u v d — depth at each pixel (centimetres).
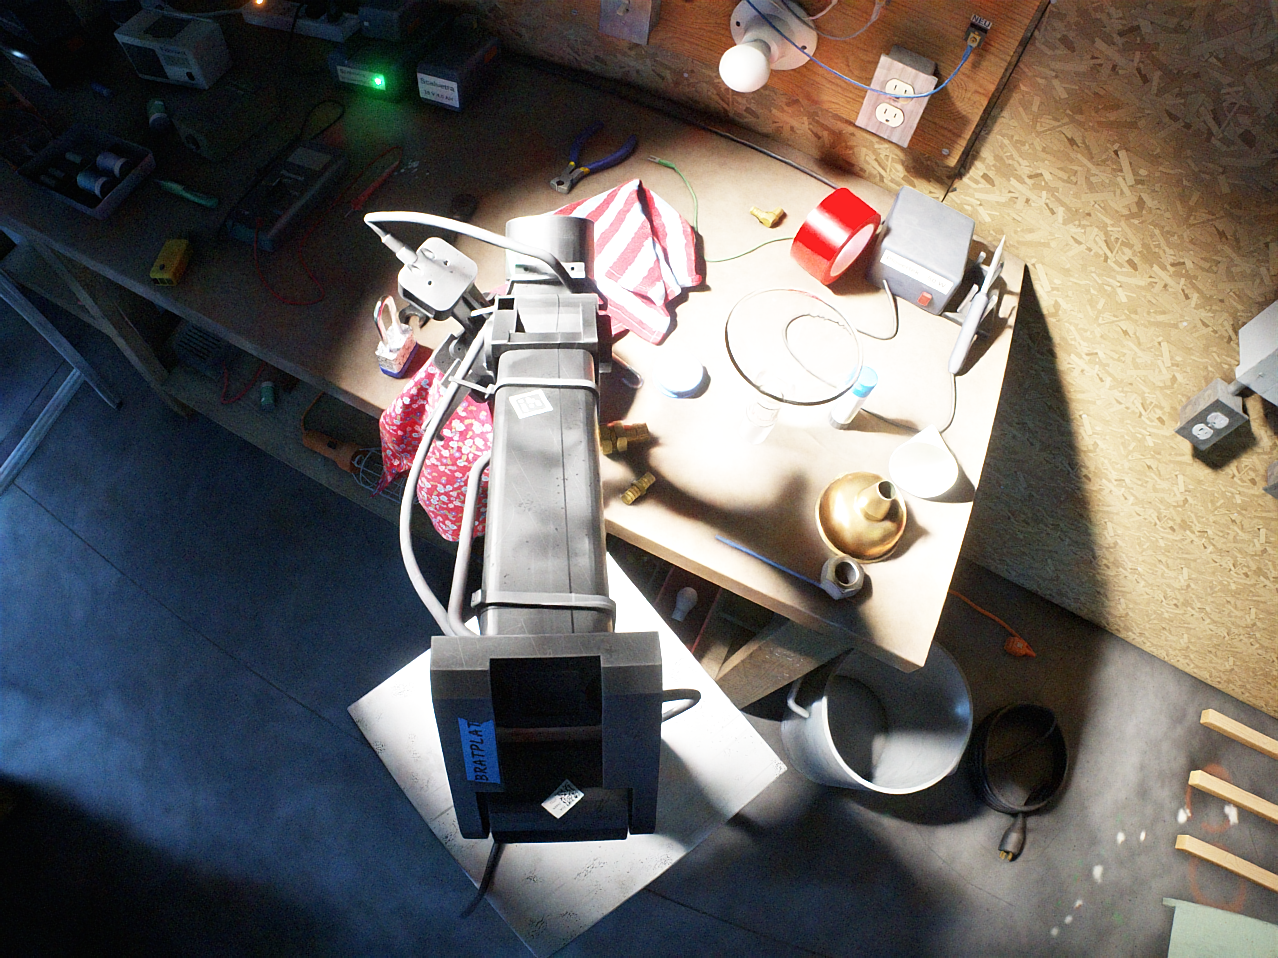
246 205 82.3
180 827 132.2
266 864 132.3
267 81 89.4
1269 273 73.9
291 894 130.5
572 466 34.1
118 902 123.5
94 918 121.6
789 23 77.6
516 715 29.8
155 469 163.9
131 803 132.2
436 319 53.0
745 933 137.4
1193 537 123.5
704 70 93.4
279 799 138.5
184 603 152.2
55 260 109.7
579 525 31.7
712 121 99.3
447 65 89.7
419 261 51.0
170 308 82.9
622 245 83.1
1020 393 118.8
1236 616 135.8
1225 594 131.8
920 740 139.1
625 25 83.7
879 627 72.7
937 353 86.7
